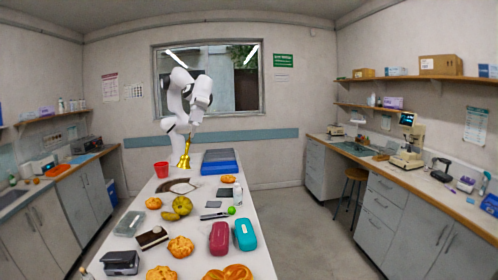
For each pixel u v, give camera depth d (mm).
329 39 2506
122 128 2435
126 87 2296
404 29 1277
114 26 2010
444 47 902
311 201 2554
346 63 2404
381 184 1262
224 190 1048
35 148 1267
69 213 1254
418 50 1194
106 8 1506
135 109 2400
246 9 2250
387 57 1623
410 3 1076
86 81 2147
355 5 1817
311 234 1889
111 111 2343
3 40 569
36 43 1060
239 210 873
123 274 447
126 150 2526
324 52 2553
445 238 641
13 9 532
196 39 2286
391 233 1109
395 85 1598
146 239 591
